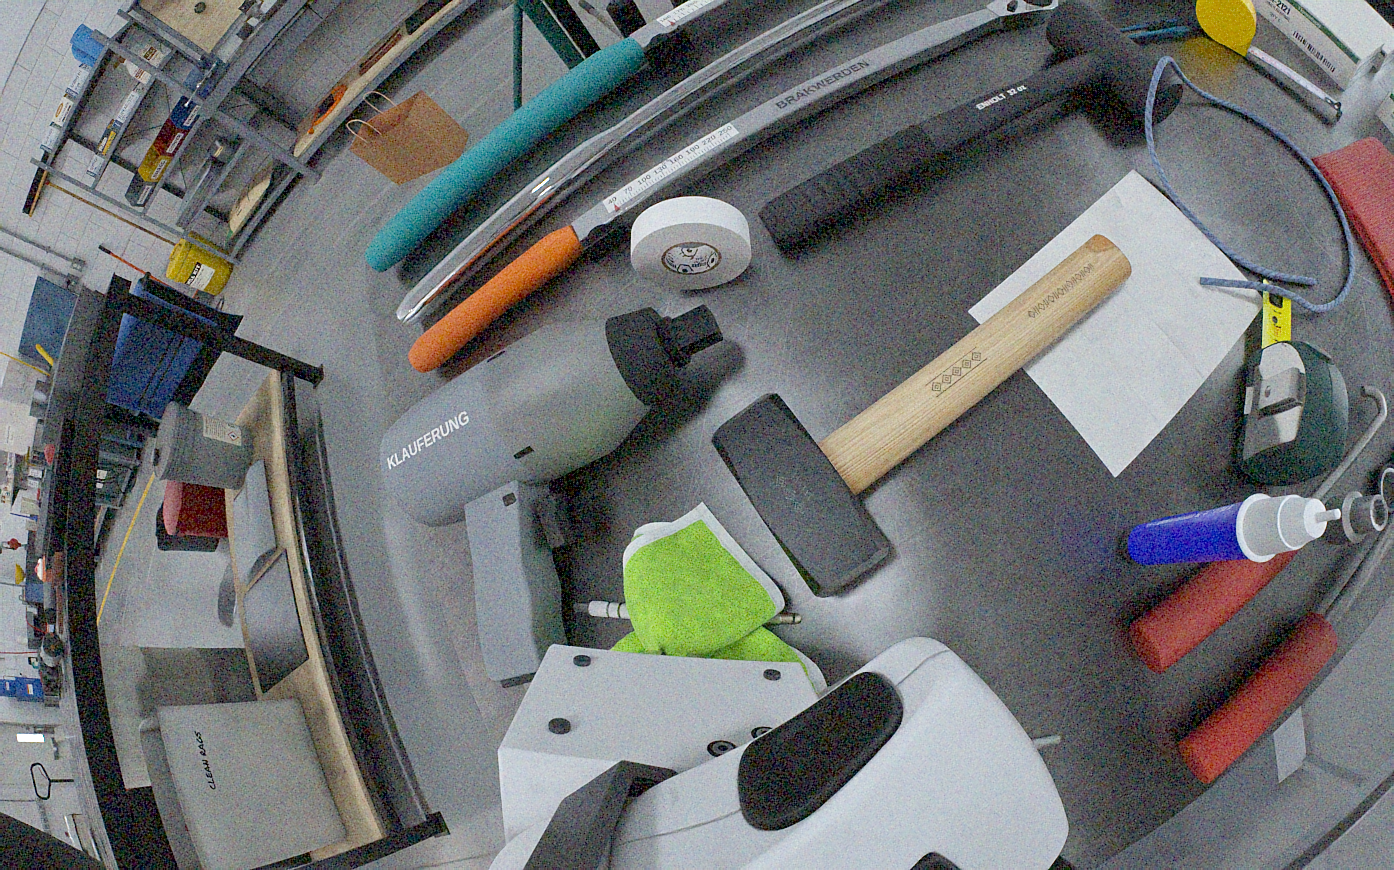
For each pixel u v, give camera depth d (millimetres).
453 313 382
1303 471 155
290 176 2468
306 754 1232
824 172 303
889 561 272
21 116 888
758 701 155
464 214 453
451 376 409
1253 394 193
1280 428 167
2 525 2563
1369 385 167
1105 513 235
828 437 270
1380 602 144
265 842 922
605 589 325
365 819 1158
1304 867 140
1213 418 218
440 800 1309
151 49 1348
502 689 337
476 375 289
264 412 1698
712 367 329
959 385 250
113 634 3005
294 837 1013
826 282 315
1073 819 205
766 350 319
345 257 2035
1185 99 242
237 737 1051
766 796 73
